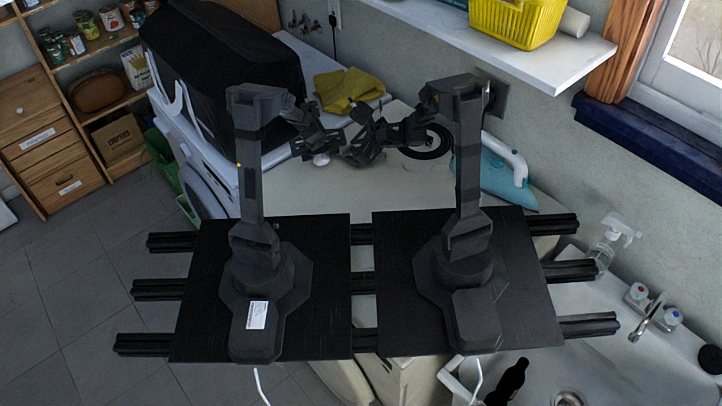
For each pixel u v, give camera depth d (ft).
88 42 7.493
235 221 3.746
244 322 2.939
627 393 4.036
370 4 3.439
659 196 3.276
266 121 2.611
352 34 5.297
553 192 4.142
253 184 2.761
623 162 3.389
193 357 2.965
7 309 7.003
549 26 2.795
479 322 2.882
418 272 3.325
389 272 3.369
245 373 6.278
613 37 2.879
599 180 3.659
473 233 3.003
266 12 6.182
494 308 2.943
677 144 2.888
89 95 7.708
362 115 3.590
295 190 4.166
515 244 3.492
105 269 7.522
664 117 3.082
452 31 3.020
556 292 4.174
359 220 3.906
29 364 6.353
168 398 6.041
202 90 3.861
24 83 7.429
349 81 5.135
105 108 8.061
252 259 3.063
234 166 4.410
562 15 2.900
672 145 2.882
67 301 7.105
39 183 7.920
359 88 4.858
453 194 4.066
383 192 4.111
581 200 3.923
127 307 7.020
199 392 6.099
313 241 3.583
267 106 2.564
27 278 7.422
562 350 4.478
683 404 3.516
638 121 3.055
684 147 2.866
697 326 3.539
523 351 4.542
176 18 4.558
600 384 4.234
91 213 8.401
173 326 6.787
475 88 2.496
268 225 2.953
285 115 3.102
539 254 3.967
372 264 3.604
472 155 2.633
